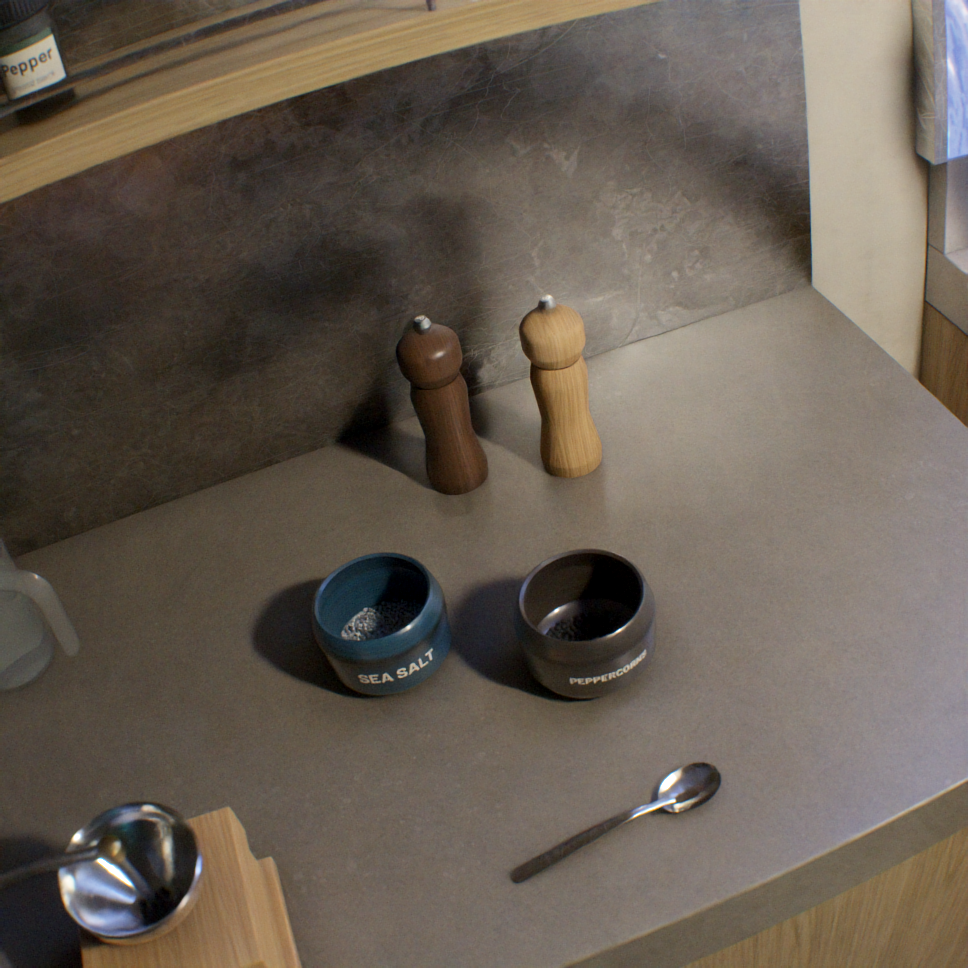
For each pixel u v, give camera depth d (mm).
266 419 1030
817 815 673
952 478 882
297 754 790
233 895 608
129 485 1023
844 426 958
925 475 891
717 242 1071
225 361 980
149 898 596
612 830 697
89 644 916
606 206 1009
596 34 902
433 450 962
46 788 797
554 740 762
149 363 956
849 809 671
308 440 1059
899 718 716
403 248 971
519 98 919
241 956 575
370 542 954
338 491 1015
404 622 855
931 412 951
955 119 1045
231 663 872
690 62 944
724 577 849
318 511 998
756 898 655
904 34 1000
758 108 993
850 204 1108
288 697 834
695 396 1028
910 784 674
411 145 915
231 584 944
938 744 692
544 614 833
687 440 982
